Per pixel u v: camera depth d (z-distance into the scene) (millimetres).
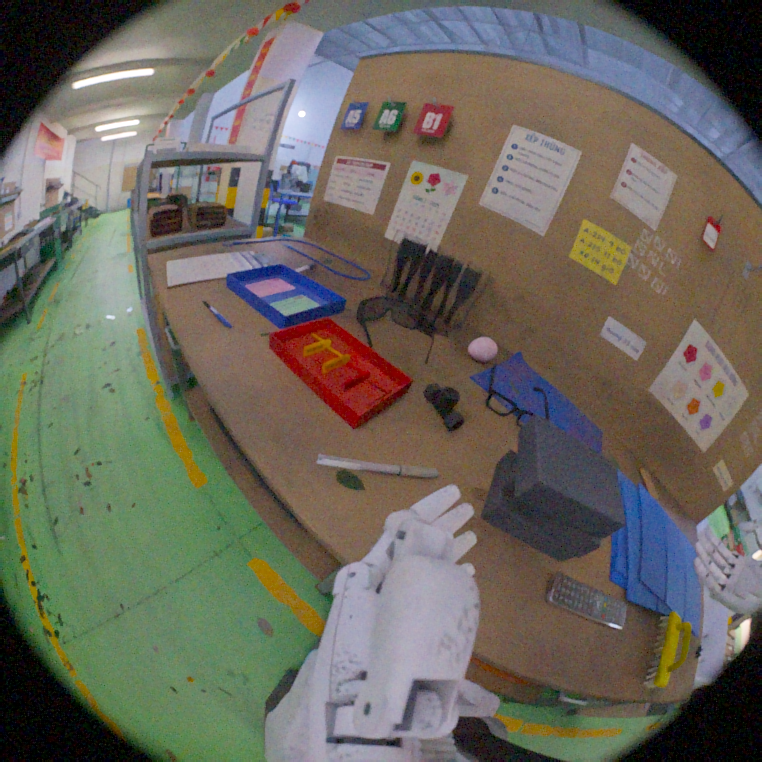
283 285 590
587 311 547
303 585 732
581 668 116
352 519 249
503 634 172
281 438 295
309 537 725
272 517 732
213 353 358
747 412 214
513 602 204
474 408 460
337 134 748
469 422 426
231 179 1481
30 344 660
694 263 279
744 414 225
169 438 943
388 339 548
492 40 2464
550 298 602
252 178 1618
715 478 319
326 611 679
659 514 342
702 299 293
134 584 427
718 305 256
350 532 237
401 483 301
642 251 382
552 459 231
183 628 413
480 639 167
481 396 497
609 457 487
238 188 1592
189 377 1140
